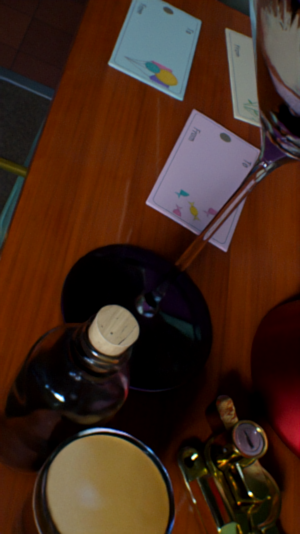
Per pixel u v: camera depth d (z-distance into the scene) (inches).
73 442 10.07
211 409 13.51
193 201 17.20
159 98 18.91
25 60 71.18
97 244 15.32
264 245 17.53
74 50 18.74
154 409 13.71
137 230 16.03
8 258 14.24
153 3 21.16
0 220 29.44
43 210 15.20
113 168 16.76
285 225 18.28
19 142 64.85
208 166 18.14
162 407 13.81
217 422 13.43
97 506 9.71
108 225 15.74
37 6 76.72
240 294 16.30
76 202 15.71
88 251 15.11
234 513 12.94
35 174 15.75
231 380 14.86
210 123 19.13
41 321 13.70
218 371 14.85
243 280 16.58
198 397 14.29
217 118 19.50
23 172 22.37
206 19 22.05
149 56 19.62
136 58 19.32
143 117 18.21
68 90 17.58
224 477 13.26
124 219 16.04
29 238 14.65
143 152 17.50
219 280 16.26
